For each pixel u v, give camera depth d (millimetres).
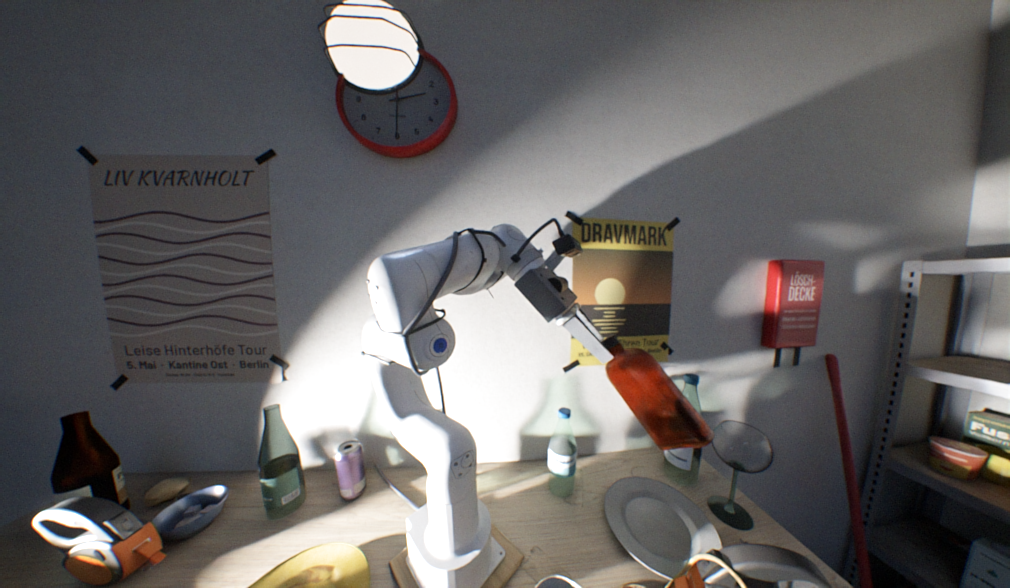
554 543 401
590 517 450
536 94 542
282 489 427
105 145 451
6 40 413
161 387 507
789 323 630
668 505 463
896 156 673
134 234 472
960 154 704
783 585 263
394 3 490
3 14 409
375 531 416
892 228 695
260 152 489
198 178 477
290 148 495
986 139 697
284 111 487
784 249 653
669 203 601
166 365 502
